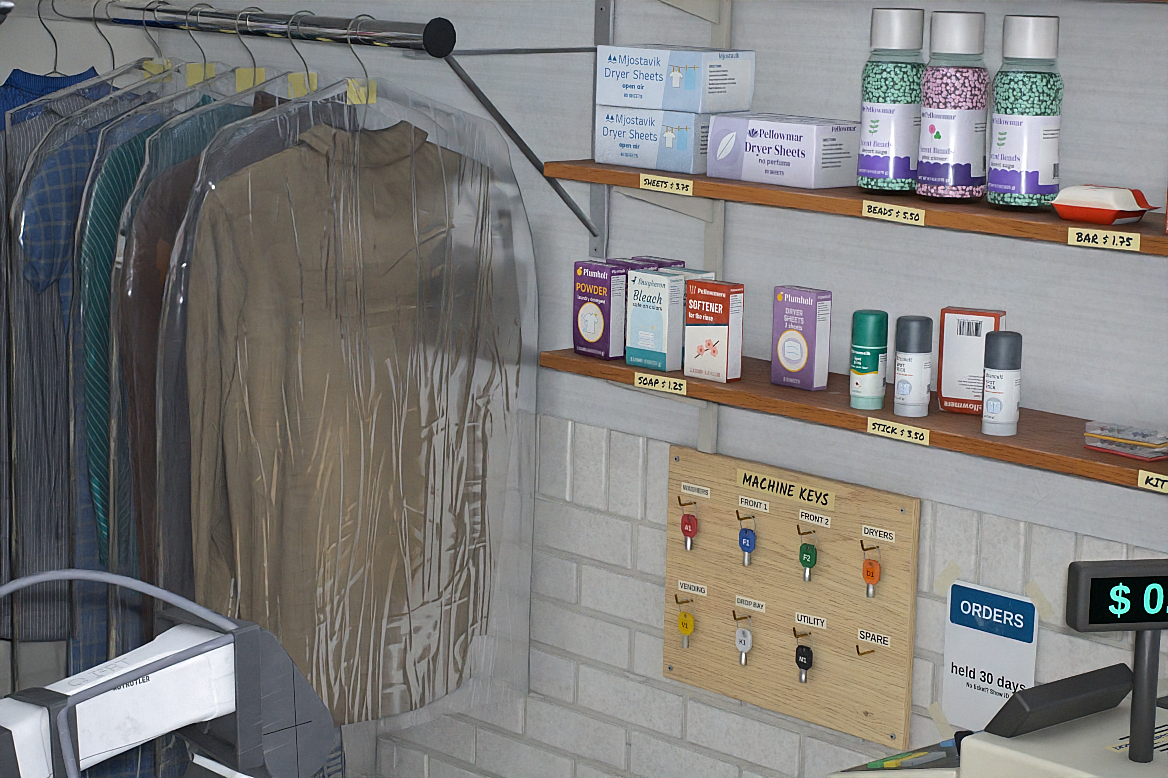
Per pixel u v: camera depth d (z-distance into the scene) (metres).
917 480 3.131
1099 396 2.931
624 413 3.482
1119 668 2.598
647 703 3.507
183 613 1.936
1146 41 2.842
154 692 1.873
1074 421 2.910
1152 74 2.841
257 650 1.891
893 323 3.135
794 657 3.281
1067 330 2.954
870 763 2.631
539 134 3.549
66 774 1.826
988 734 2.520
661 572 3.467
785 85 3.222
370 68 3.794
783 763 3.336
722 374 3.096
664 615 3.442
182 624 1.937
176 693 1.884
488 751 3.751
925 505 3.129
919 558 3.144
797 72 3.206
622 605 3.524
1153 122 2.846
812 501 3.233
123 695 1.857
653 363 3.174
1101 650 2.963
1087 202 2.713
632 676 3.524
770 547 3.292
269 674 1.910
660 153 3.166
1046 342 2.976
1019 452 2.762
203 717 1.901
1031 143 2.786
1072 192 2.726
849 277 3.178
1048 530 3.002
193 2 4.089
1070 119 2.923
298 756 1.938
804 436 3.255
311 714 1.940
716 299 3.091
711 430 3.350
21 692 1.846
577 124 3.494
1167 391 2.866
